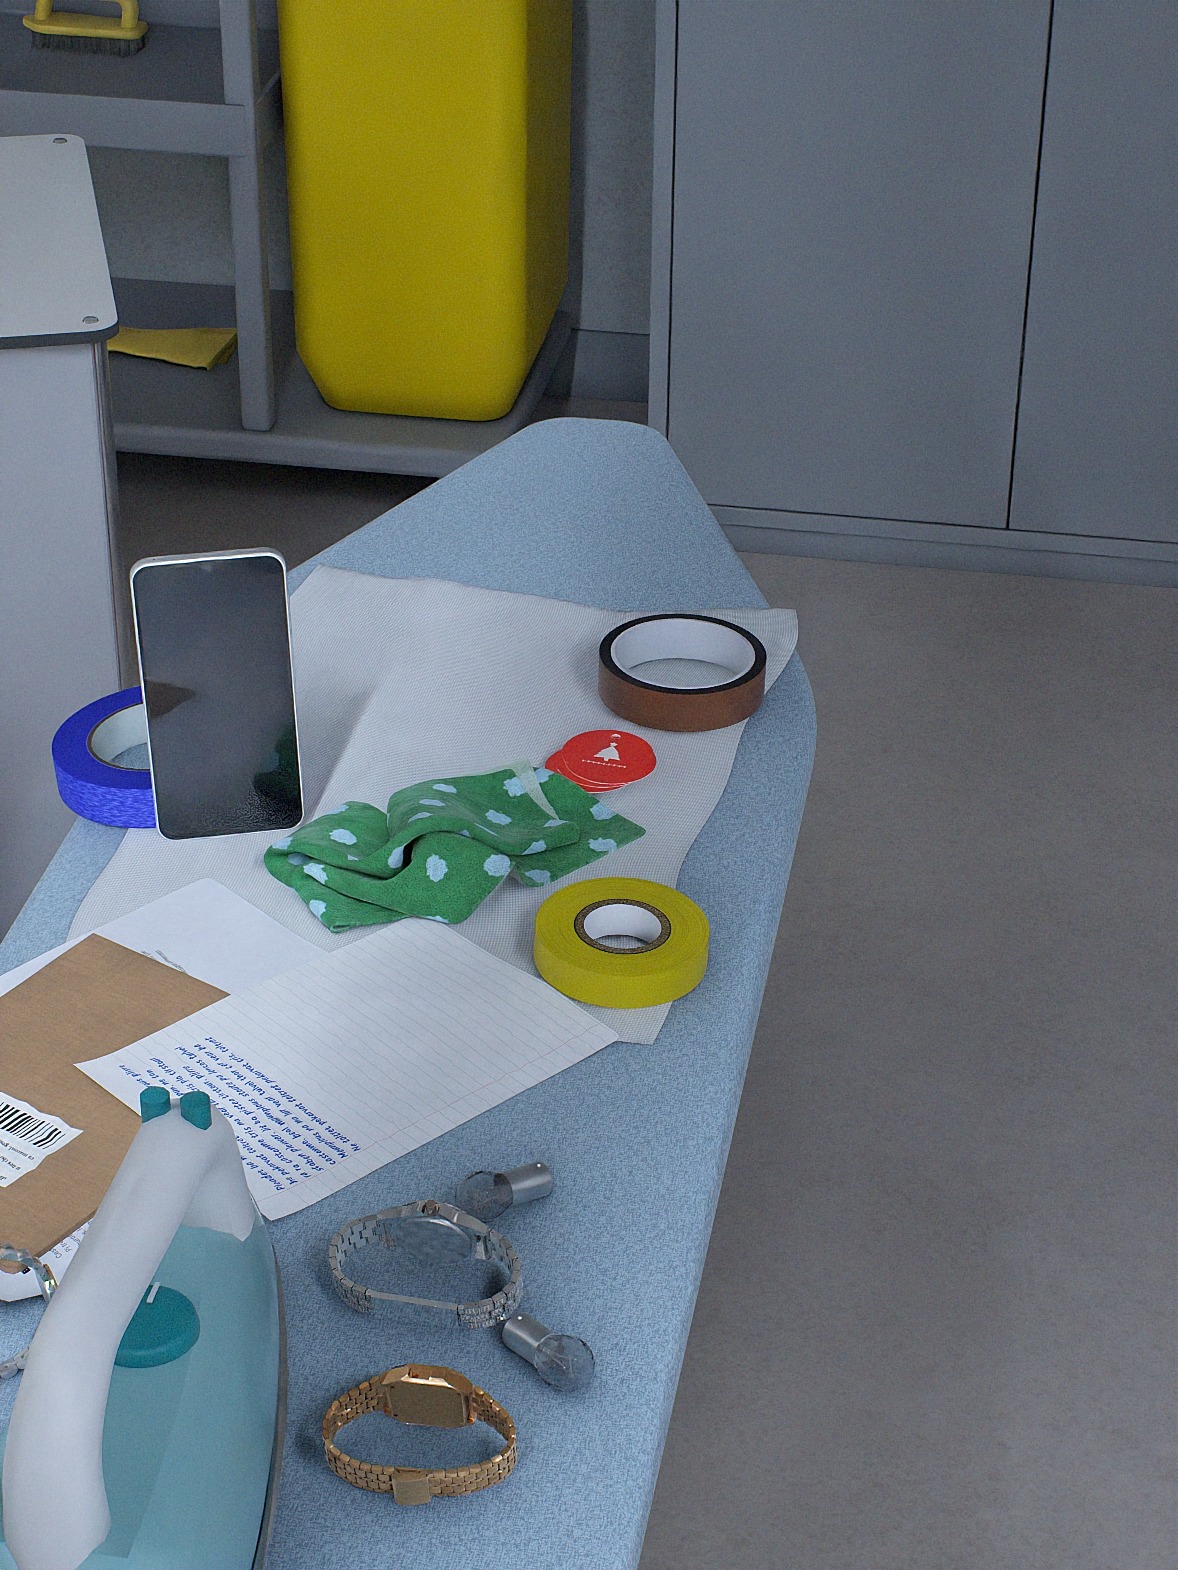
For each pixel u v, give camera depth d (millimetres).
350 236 3683
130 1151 1165
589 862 1597
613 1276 1316
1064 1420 2519
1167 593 3790
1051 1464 2475
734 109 3579
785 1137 2841
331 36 3559
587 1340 1281
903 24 3495
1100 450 3717
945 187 3583
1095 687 3583
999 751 3454
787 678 1772
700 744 1703
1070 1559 2385
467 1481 1193
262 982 1496
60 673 2367
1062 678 3601
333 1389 1254
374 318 3733
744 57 3546
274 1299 1265
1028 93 3511
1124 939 3130
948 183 3580
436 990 1492
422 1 3519
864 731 3489
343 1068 1439
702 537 1928
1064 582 3813
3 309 2246
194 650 1555
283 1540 1180
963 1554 2389
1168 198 3546
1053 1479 2460
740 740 1711
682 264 3686
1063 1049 2964
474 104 3572
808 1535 2404
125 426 3803
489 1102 1420
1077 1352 2591
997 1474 2465
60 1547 1062
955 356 3687
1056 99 3509
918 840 3289
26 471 2278
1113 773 3415
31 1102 1411
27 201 2438
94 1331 1072
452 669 1776
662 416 3791
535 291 3780
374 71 3572
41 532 2305
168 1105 1181
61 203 2435
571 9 3828
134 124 3606
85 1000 1481
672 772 1677
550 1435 1232
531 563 1895
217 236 4261
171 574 1530
